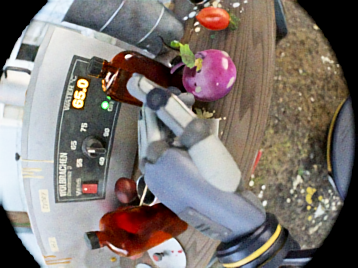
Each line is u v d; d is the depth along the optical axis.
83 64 0.264
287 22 0.718
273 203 0.792
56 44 0.209
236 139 0.284
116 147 0.381
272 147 0.839
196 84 0.258
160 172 0.108
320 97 0.631
